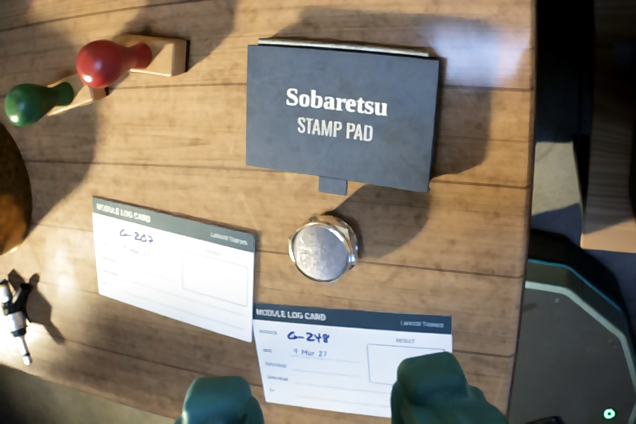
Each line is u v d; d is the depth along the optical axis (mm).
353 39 309
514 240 313
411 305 348
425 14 291
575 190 1128
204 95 351
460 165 311
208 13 332
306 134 321
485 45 286
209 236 380
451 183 316
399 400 144
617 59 568
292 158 329
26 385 2010
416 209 328
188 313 408
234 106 346
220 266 384
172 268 400
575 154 973
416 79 291
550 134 1111
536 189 1157
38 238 445
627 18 552
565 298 939
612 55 571
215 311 398
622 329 927
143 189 390
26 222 437
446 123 306
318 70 307
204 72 346
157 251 400
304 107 317
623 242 631
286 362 393
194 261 391
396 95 297
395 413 146
